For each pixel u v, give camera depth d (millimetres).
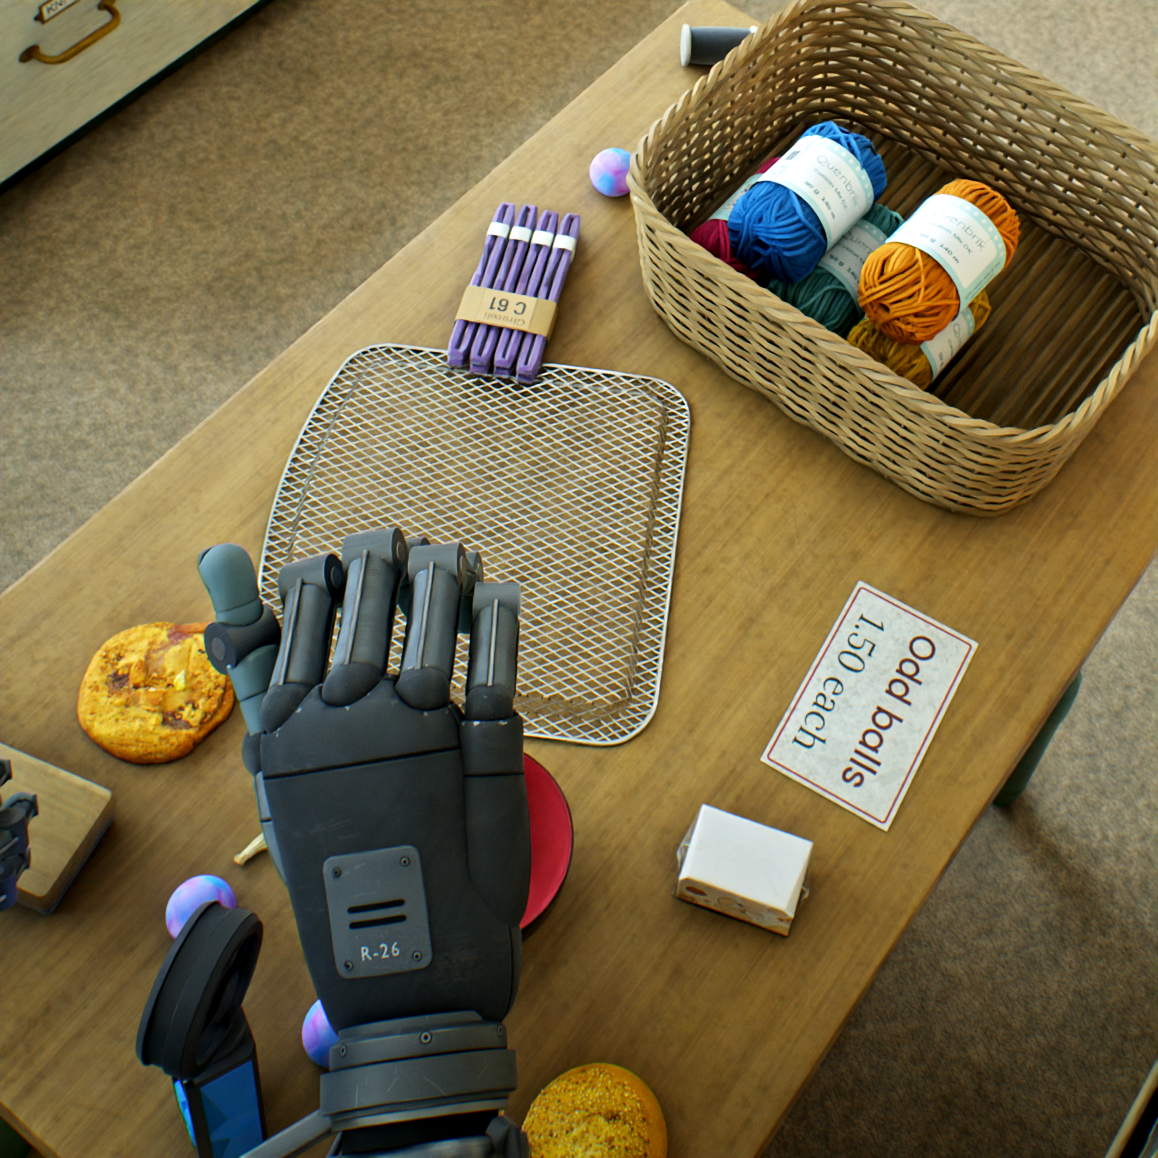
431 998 719
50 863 1149
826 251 1408
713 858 1189
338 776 725
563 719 1266
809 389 1383
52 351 2276
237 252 2392
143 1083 1112
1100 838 2041
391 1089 699
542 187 1545
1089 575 1376
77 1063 1116
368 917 721
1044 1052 1903
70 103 2342
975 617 1346
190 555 1313
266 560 1316
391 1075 701
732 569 1348
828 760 1268
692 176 1569
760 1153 1133
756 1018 1166
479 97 2594
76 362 2270
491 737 729
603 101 1610
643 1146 1089
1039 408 1453
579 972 1171
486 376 1412
